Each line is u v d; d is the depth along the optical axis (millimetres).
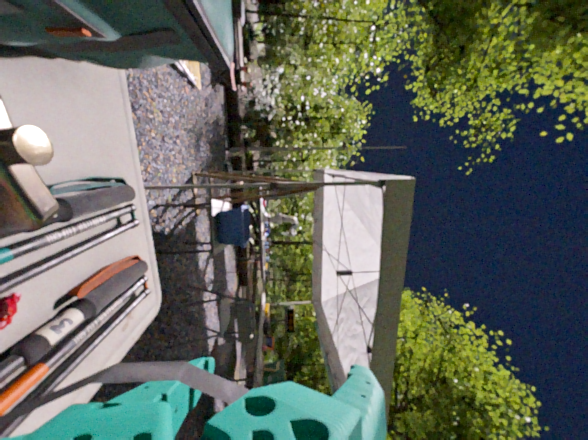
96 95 333
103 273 330
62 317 253
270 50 7979
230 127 4730
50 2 132
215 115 3723
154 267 477
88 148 316
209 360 96
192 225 2577
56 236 246
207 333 3004
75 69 299
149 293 419
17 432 222
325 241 4887
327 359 3798
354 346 3535
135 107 1570
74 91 296
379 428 59
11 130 114
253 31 7536
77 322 263
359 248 4036
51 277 260
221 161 4058
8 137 113
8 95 222
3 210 129
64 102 282
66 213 253
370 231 3504
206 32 206
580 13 4357
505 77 7897
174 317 2072
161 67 1957
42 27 158
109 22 167
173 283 2061
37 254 245
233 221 1899
